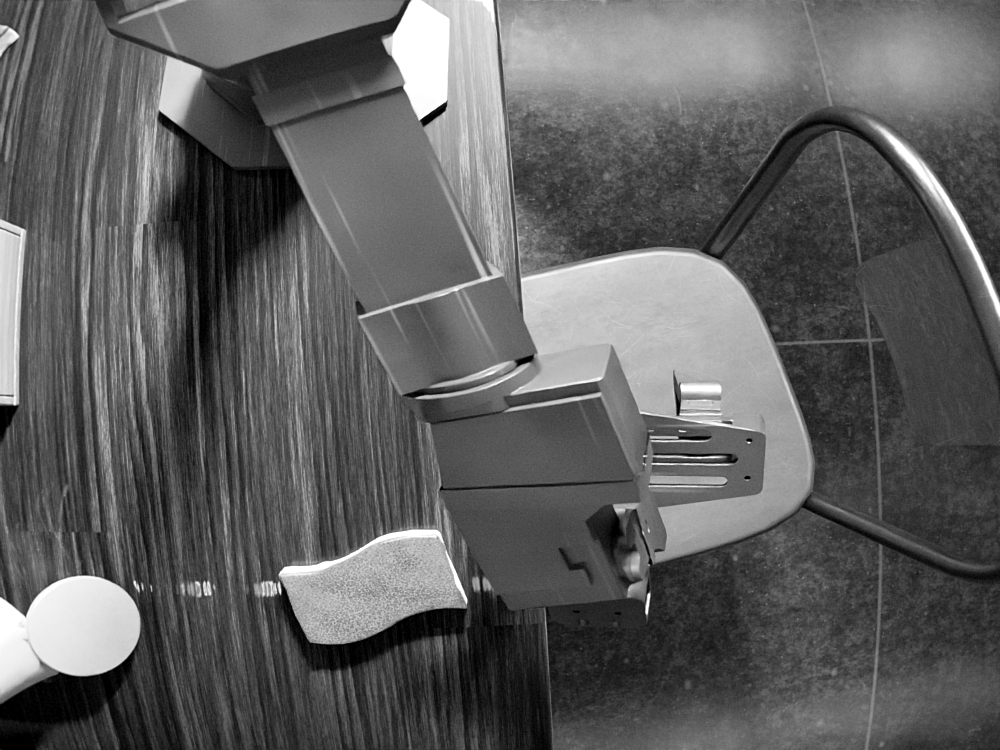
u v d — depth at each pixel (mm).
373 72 257
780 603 1526
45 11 646
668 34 1602
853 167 1592
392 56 256
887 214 1587
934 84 1613
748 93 1597
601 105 1586
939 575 1537
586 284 919
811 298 1570
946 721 1514
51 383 623
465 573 621
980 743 1511
